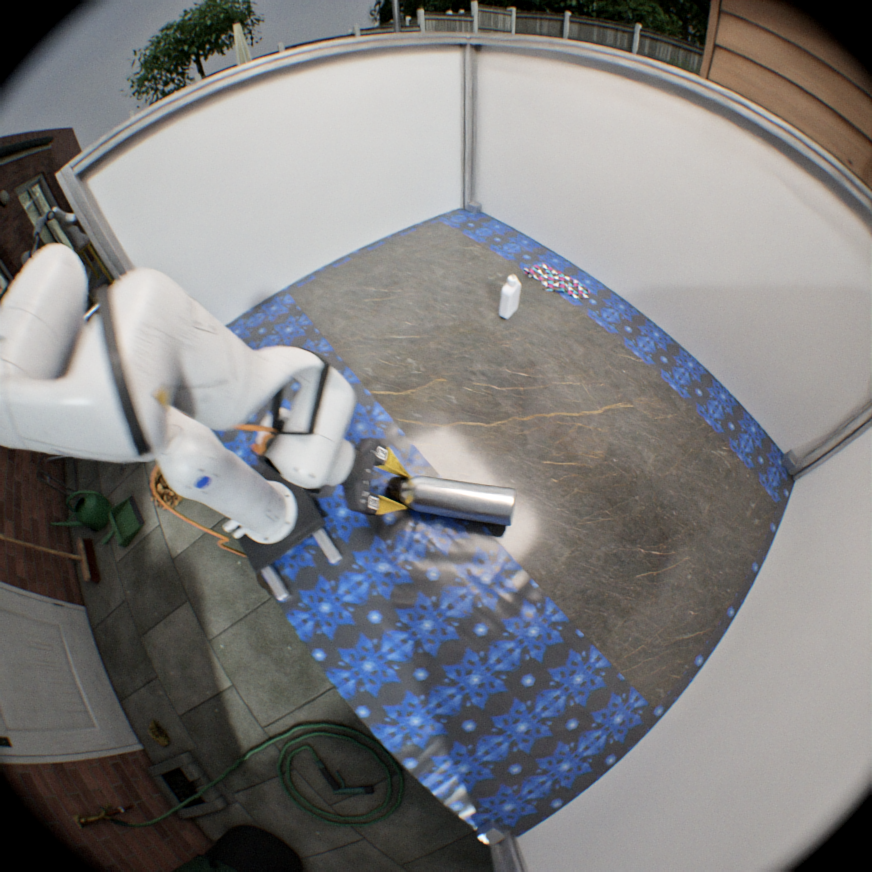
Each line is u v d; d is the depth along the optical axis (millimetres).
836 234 288
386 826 780
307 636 555
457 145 965
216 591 1277
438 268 1009
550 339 863
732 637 465
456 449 727
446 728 473
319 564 622
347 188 879
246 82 441
